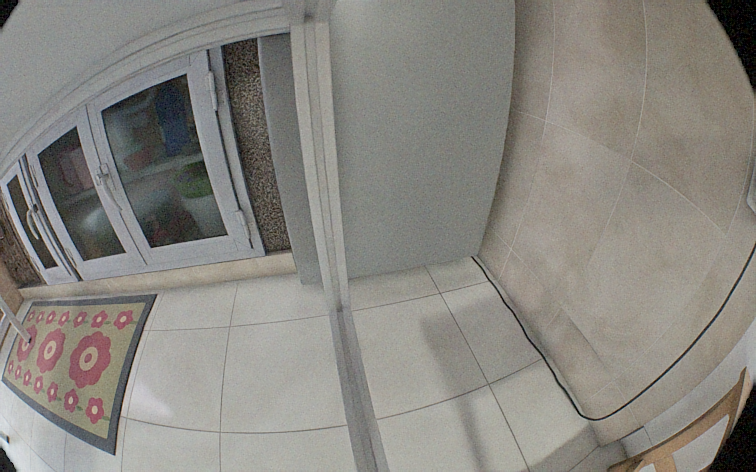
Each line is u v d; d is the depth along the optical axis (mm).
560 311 521
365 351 631
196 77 460
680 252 193
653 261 257
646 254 274
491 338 631
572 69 349
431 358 602
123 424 355
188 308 733
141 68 185
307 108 271
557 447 338
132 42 157
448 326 680
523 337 617
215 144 573
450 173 599
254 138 615
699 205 144
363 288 816
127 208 589
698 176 137
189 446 374
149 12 112
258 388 535
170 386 497
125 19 98
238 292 803
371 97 462
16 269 461
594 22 231
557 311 532
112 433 314
